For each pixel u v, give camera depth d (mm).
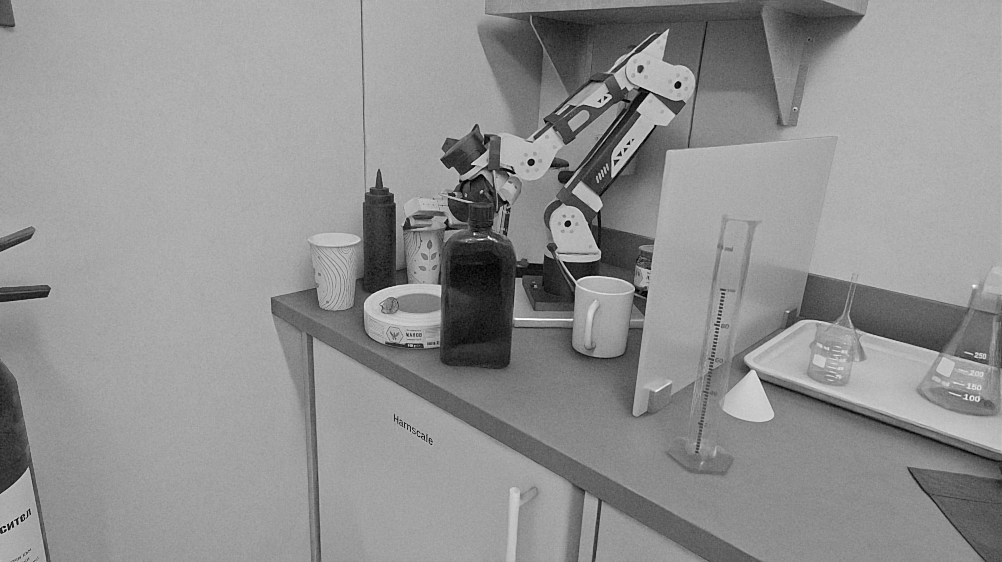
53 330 823
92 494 910
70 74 770
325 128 1029
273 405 1087
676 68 934
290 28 948
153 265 890
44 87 756
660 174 1220
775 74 956
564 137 943
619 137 957
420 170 1194
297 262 1052
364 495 1032
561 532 732
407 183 1179
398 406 913
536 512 751
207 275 948
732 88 1096
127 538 963
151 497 973
